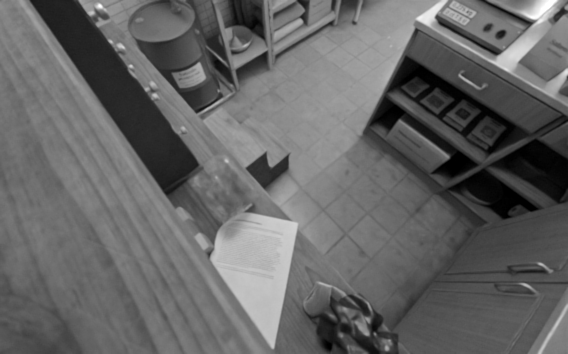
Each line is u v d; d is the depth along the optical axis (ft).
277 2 5.549
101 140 0.436
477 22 2.915
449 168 4.965
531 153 3.905
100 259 0.350
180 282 0.336
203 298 0.328
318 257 2.025
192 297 0.328
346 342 1.505
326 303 1.789
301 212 4.942
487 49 2.959
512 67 2.829
